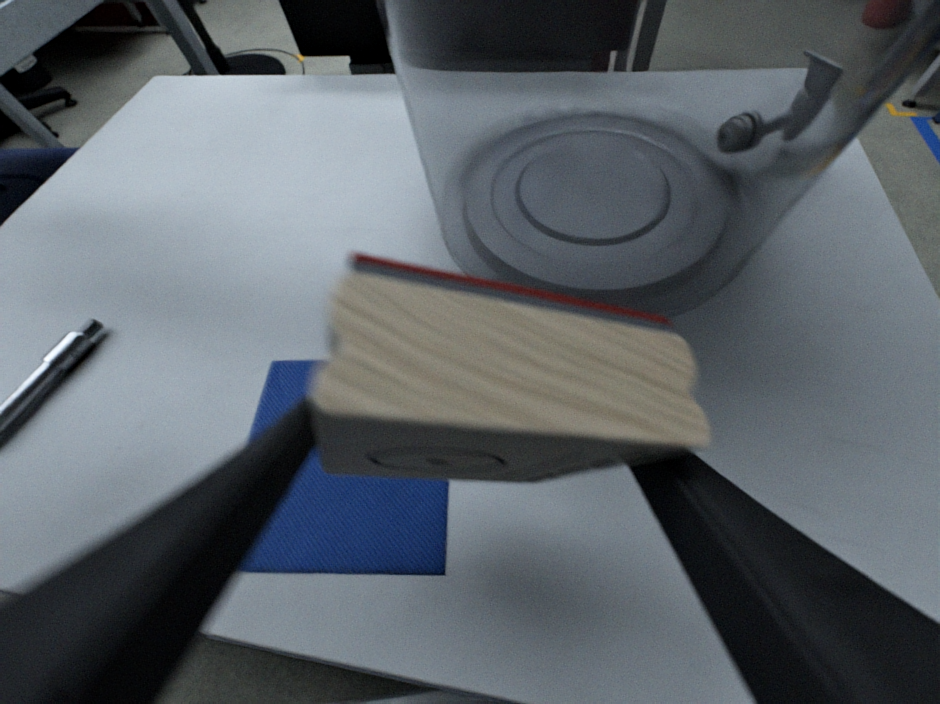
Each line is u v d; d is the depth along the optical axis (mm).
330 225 341
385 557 209
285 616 200
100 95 2088
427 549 210
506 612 193
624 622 188
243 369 275
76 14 463
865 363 242
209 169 396
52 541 228
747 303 270
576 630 188
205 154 410
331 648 192
